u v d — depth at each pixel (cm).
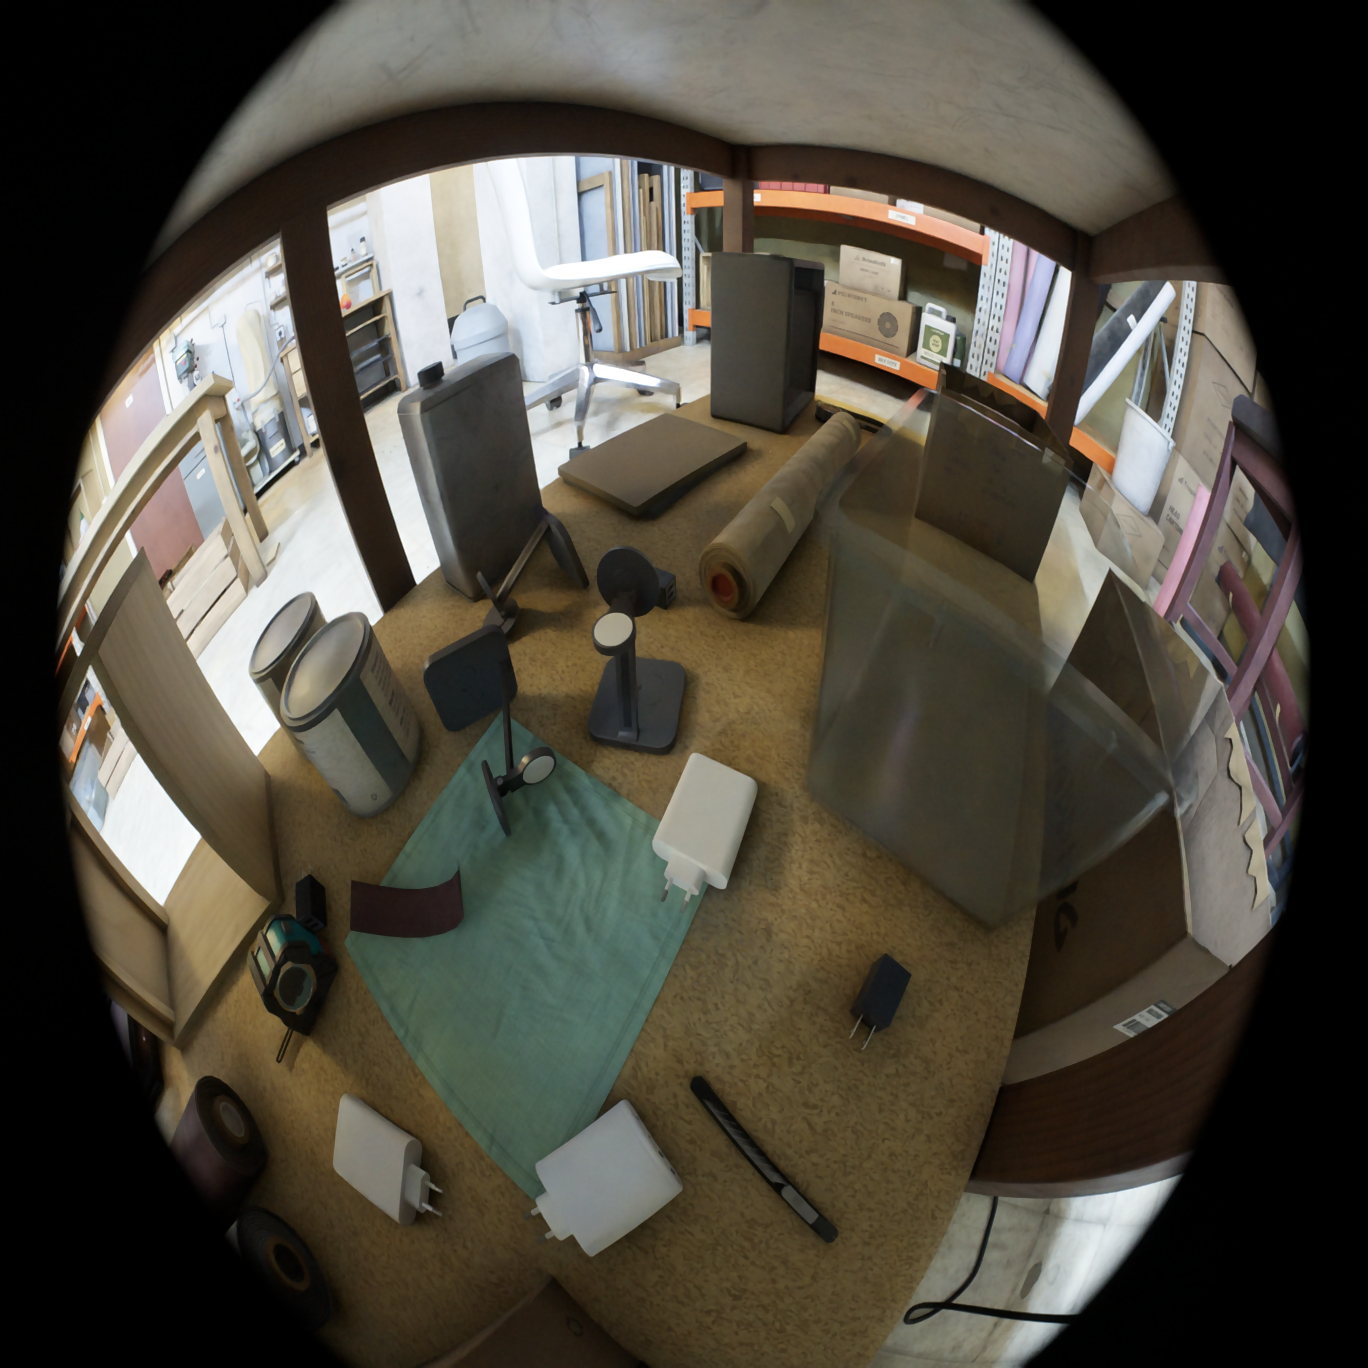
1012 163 28.1
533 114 36.9
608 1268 14.5
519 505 54.2
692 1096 22.2
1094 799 25.8
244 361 145.8
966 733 38.1
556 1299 11.7
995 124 20.9
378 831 33.0
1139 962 12.1
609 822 34.4
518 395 47.1
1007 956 24.5
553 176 138.5
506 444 48.5
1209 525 28.3
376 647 32.3
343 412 37.0
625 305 191.8
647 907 30.2
